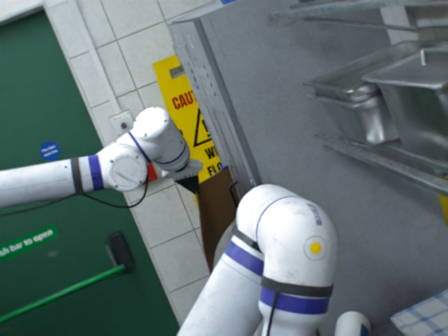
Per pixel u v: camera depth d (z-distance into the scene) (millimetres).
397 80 1331
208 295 1392
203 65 2049
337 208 2067
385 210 2092
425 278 2143
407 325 1976
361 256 2100
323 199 2056
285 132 2011
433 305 2027
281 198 1347
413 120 1377
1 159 3122
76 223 3214
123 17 3047
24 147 3131
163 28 3081
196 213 3217
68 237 3216
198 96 2457
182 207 3203
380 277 2119
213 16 1934
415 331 1935
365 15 2001
